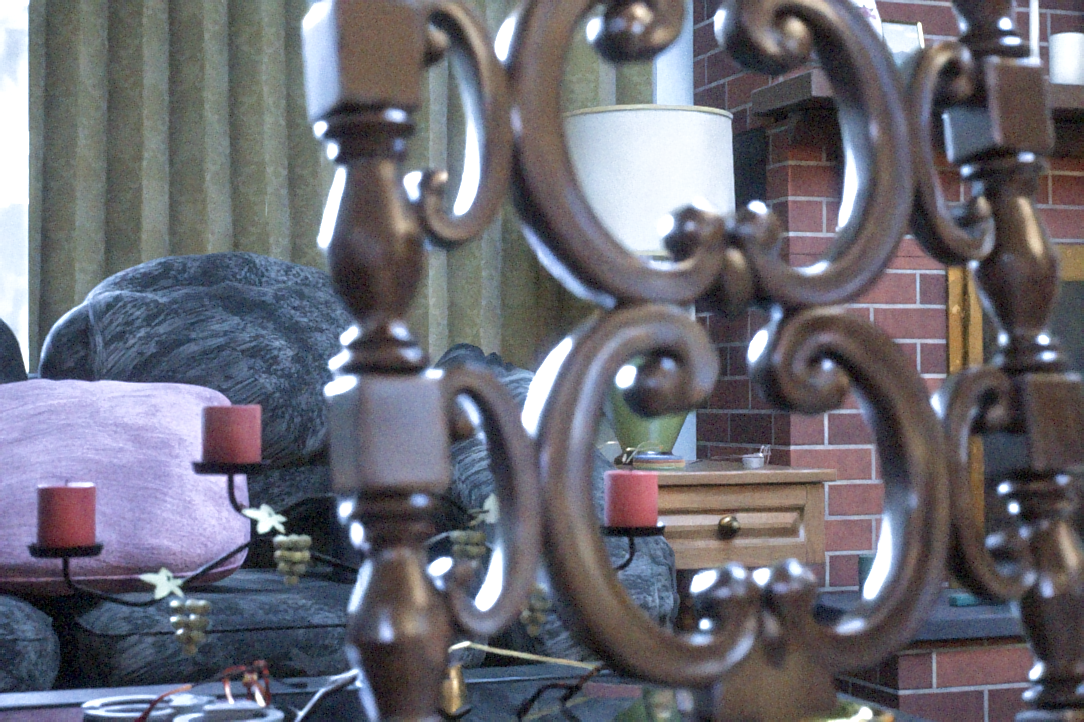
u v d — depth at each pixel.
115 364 3.023
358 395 0.854
